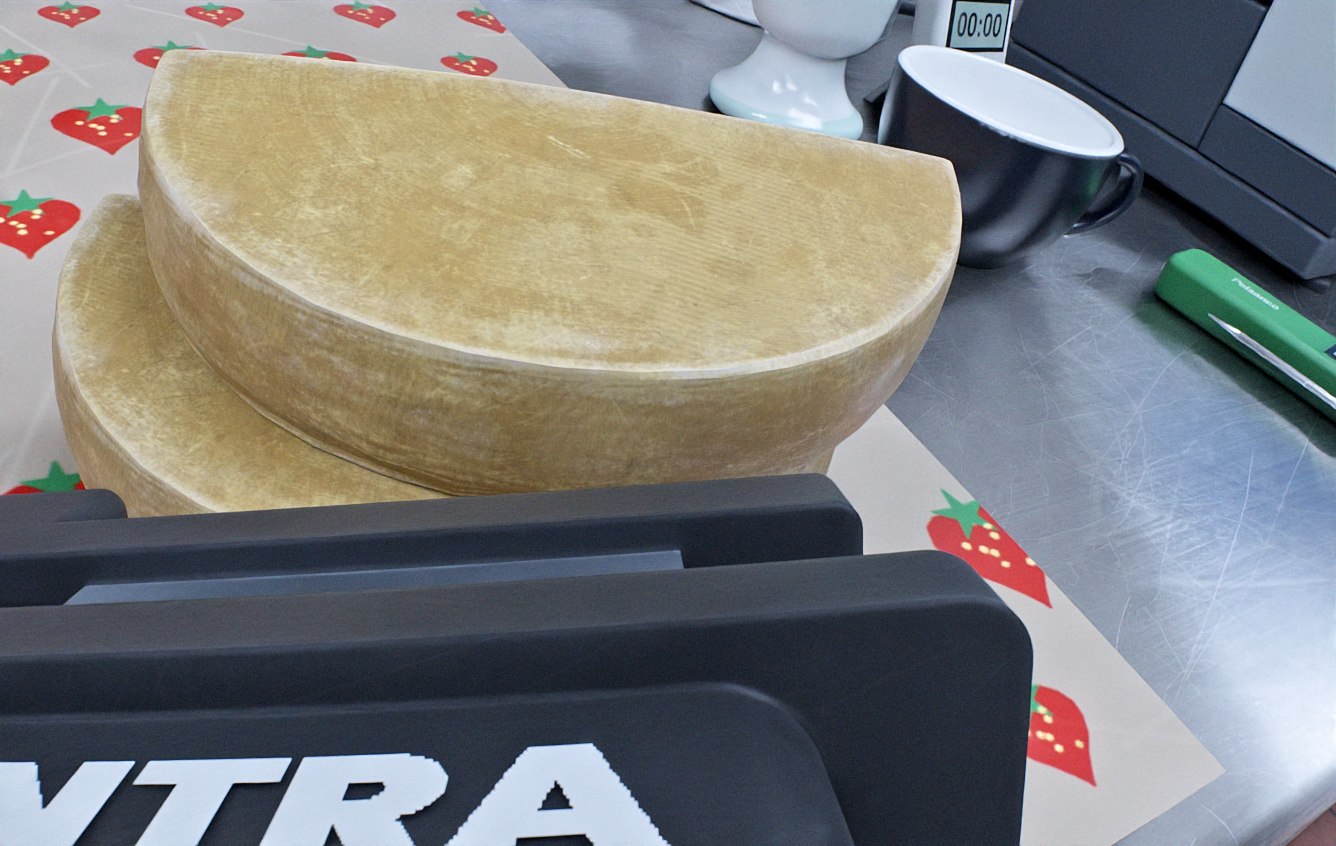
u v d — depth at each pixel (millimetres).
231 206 138
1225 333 385
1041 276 390
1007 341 341
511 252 142
